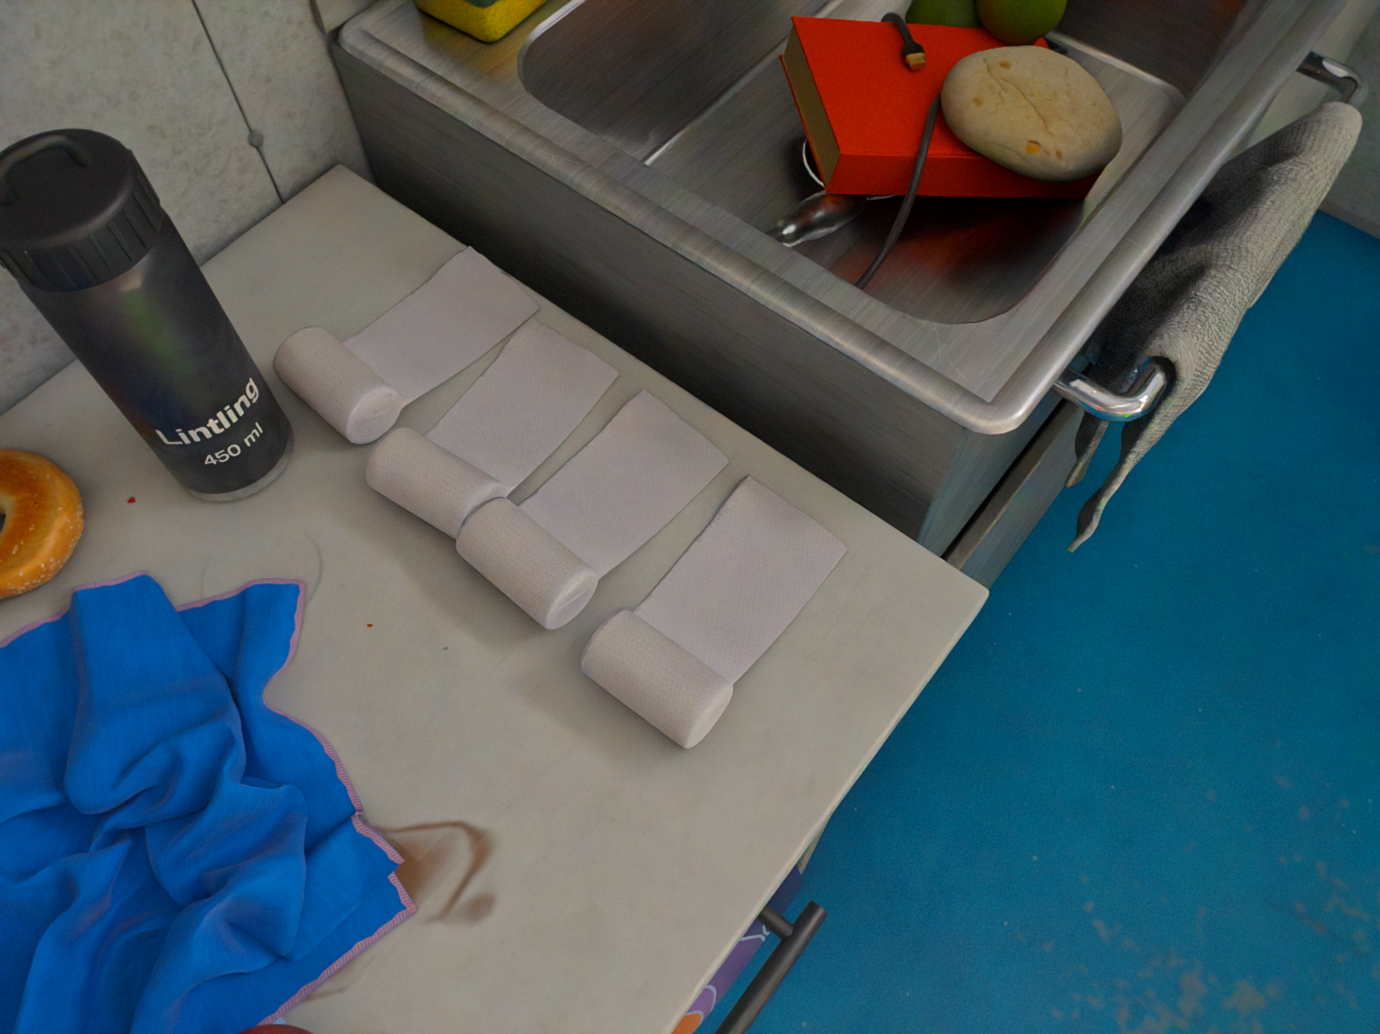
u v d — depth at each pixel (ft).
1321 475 4.826
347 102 2.245
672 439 1.936
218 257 2.156
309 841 1.585
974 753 4.195
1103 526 4.694
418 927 1.534
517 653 1.740
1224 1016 3.733
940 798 4.108
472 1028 1.469
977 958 3.827
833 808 1.629
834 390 1.804
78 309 1.414
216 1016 1.461
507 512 1.738
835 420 1.869
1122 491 4.782
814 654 1.741
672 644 1.642
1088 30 2.795
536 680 1.718
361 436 1.892
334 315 2.083
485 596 1.790
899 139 2.351
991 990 3.775
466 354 2.032
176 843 1.500
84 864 1.499
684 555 1.826
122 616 1.731
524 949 1.520
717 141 2.649
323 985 1.495
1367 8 3.827
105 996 1.457
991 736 4.229
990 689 4.324
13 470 1.800
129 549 1.831
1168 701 4.301
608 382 2.002
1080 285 1.775
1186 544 4.651
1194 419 4.974
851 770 1.648
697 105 2.664
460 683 1.715
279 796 1.572
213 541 1.839
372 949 1.519
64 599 1.784
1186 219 2.515
